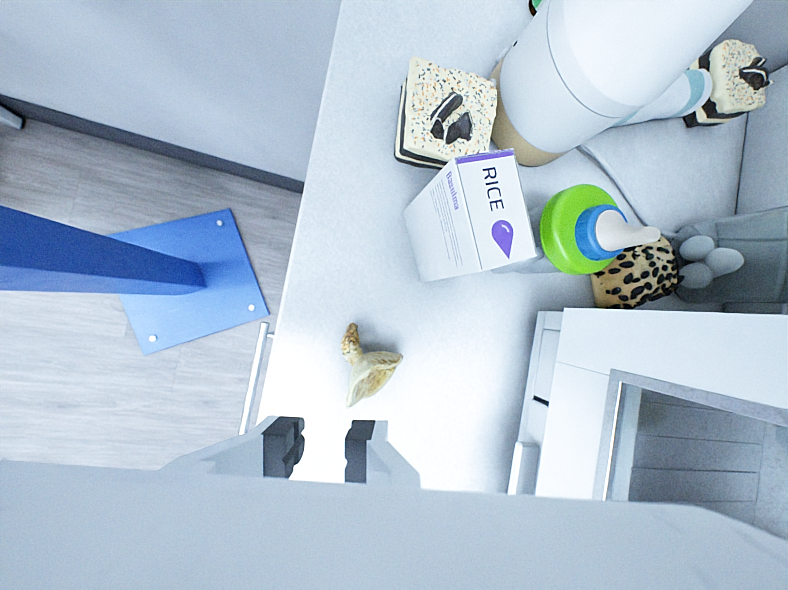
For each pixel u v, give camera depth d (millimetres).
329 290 223
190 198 972
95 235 526
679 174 334
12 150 844
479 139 210
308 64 476
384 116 235
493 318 264
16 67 627
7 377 843
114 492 52
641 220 314
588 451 171
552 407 201
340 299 225
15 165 846
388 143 236
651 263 256
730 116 323
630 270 263
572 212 193
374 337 233
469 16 256
